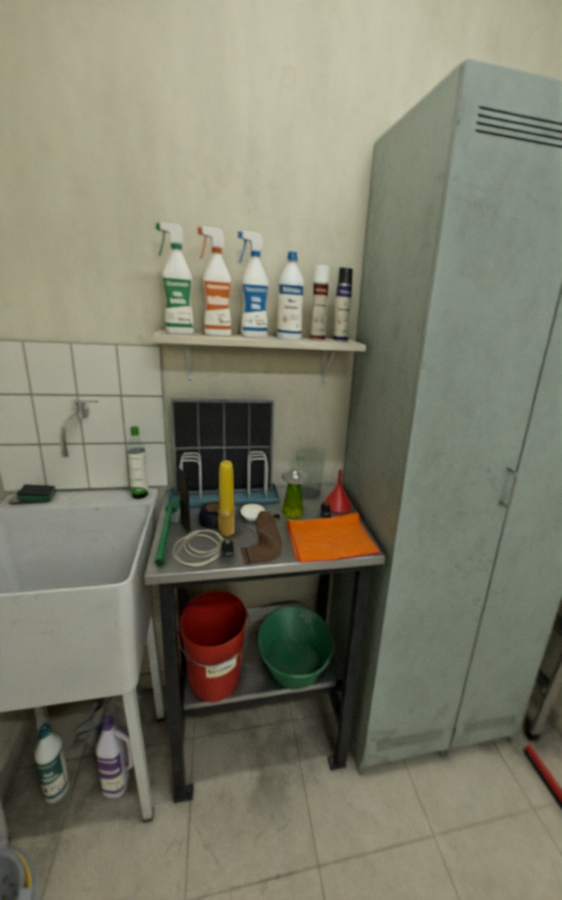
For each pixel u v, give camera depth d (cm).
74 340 123.5
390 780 145.0
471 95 80.4
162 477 142.9
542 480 117.6
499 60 124.5
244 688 141.7
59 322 121.1
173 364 132.2
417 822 133.8
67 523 128.8
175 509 123.4
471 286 93.4
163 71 107.5
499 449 110.5
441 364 98.2
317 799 138.0
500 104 82.2
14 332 119.3
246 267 127.6
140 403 133.1
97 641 100.7
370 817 134.2
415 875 121.4
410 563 116.7
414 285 99.8
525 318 99.2
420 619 124.9
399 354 108.6
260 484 147.3
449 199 86.0
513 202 89.3
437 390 100.3
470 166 84.8
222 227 122.5
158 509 147.4
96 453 135.1
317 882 118.5
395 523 112.9
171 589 107.5
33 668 99.5
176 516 124.7
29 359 121.7
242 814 132.6
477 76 79.6
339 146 122.4
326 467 157.2
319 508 139.8
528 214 90.9
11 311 117.5
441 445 105.8
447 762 152.1
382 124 123.1
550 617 138.6
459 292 93.3
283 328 124.7
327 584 166.7
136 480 132.7
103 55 103.8
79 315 121.6
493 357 100.8
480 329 97.5
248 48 109.9
